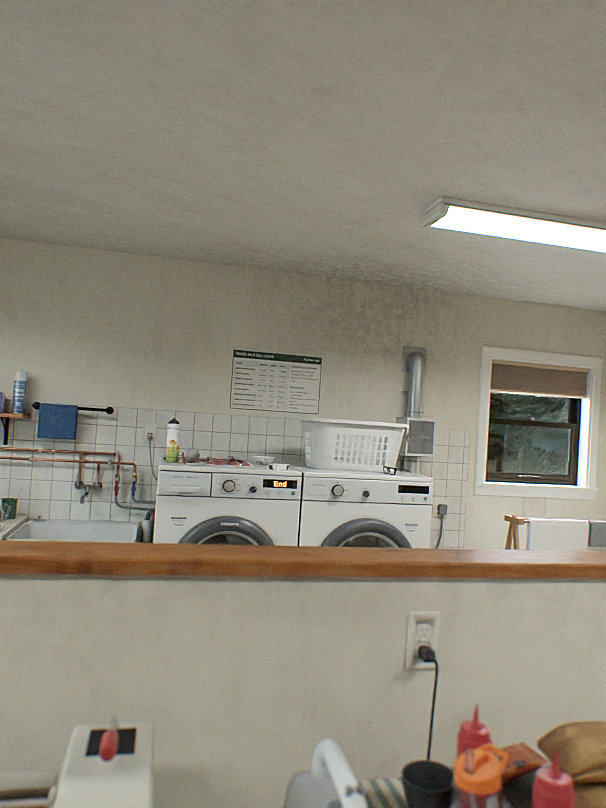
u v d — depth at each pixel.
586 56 1.480
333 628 1.203
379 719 1.222
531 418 4.287
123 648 1.113
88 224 3.086
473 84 1.633
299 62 1.585
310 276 3.843
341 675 1.205
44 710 1.081
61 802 0.793
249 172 2.311
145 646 1.122
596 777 0.933
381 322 3.946
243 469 2.931
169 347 3.642
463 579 1.267
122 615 1.113
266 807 1.168
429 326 4.021
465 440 4.070
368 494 3.037
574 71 1.544
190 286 3.674
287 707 1.180
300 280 3.828
